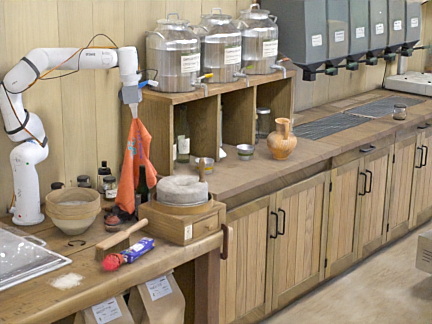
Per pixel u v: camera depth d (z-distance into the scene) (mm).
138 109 3471
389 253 4762
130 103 2976
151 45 3398
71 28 3236
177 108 3757
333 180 4042
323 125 4376
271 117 4143
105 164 3412
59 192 3054
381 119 4516
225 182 3389
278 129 3674
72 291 2534
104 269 2652
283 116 4089
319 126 4346
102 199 3363
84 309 2810
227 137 3952
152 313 2984
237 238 3503
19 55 3067
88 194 3073
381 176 4473
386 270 4529
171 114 3356
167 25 3389
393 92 5238
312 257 4056
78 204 3053
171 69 3390
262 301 3773
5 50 3011
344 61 4966
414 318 3985
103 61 2917
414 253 4768
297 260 3945
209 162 3541
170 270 3099
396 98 5063
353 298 4185
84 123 3399
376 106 4864
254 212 3561
